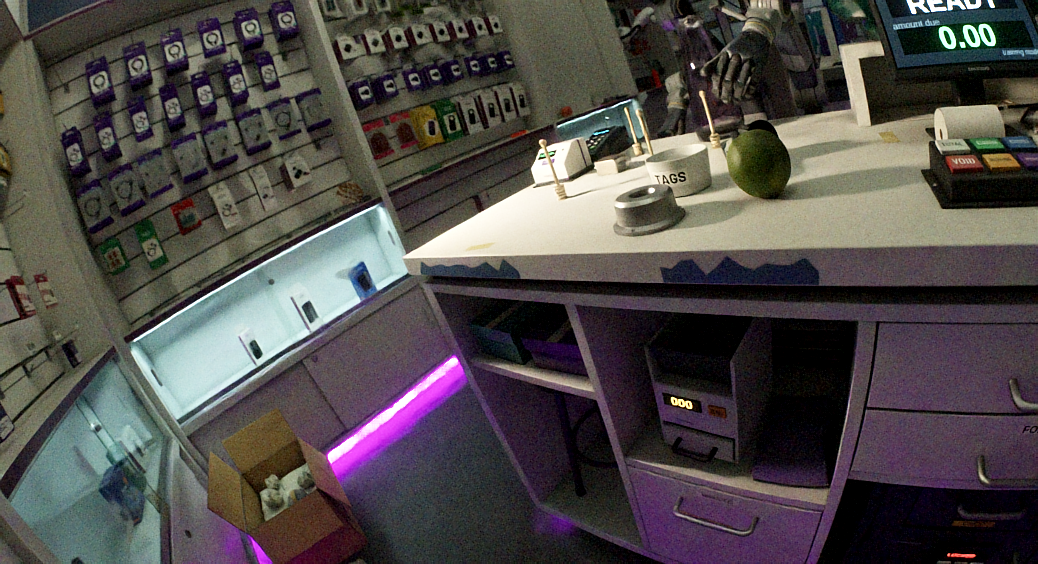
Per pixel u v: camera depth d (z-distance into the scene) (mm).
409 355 1758
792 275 289
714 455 492
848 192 323
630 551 822
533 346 656
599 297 466
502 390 848
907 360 243
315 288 1667
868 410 286
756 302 333
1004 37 197
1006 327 163
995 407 179
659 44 3898
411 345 1766
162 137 1177
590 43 3137
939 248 191
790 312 312
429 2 1934
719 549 541
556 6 2844
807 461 408
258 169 1482
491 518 1066
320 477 1073
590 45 3135
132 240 1109
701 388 489
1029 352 147
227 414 1208
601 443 1062
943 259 190
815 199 340
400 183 1969
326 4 1520
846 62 474
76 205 913
